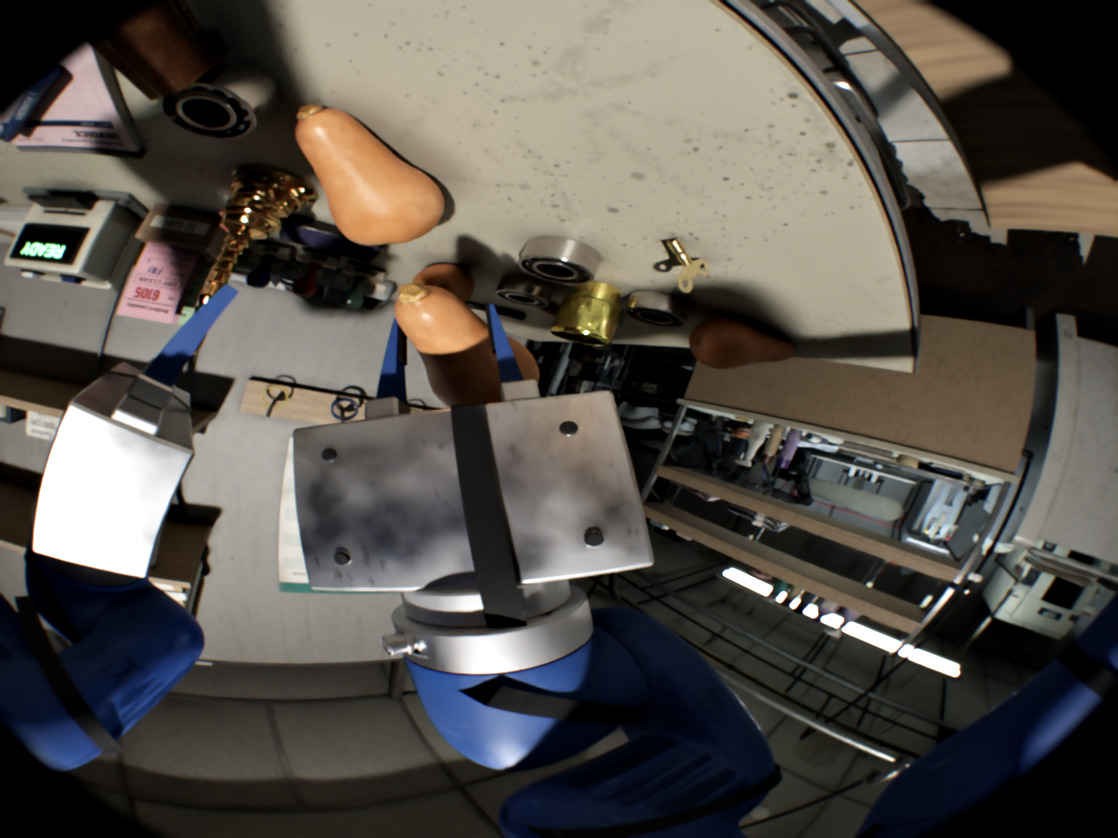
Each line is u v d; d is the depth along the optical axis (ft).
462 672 0.282
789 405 4.720
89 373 1.168
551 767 2.387
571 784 0.203
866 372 3.824
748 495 4.999
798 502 6.817
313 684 3.070
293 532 2.225
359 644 2.775
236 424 1.867
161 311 0.795
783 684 4.438
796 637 6.430
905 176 1.425
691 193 0.455
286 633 2.322
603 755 0.283
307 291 1.212
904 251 0.357
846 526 3.870
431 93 0.275
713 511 14.924
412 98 0.286
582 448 0.403
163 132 0.221
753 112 0.216
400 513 0.377
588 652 0.345
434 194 0.519
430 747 2.490
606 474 0.393
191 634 0.323
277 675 2.944
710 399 5.859
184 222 0.676
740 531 13.601
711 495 5.501
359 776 1.594
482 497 0.373
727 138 0.285
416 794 1.522
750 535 10.069
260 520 2.081
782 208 0.406
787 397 4.767
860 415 3.824
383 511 0.378
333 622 2.570
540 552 0.364
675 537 15.450
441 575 0.354
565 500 0.383
